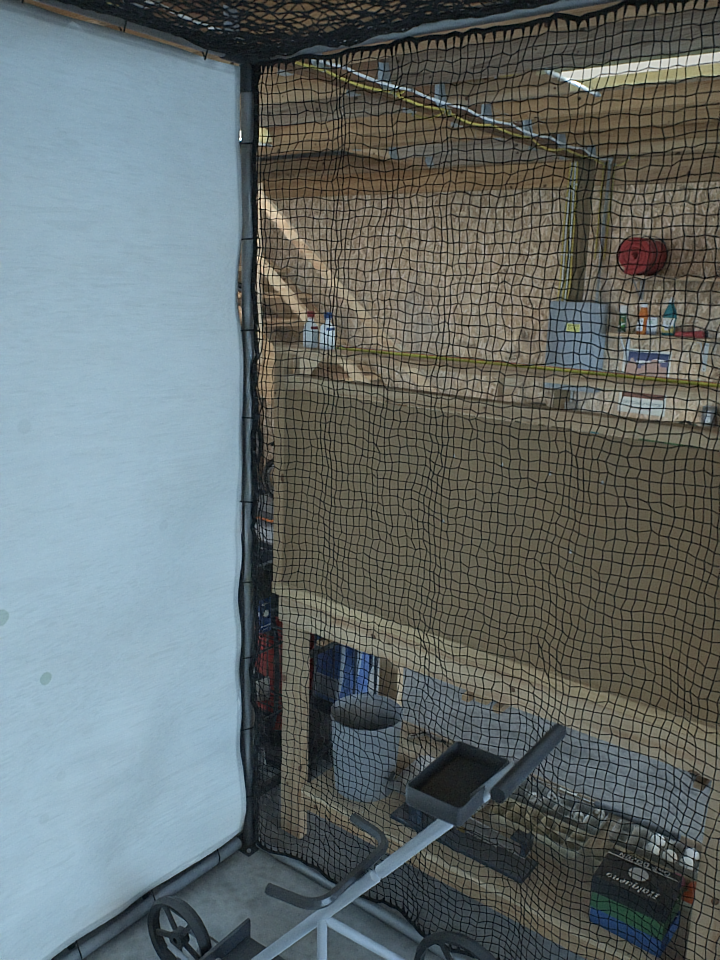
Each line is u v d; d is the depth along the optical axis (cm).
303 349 239.4
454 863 242.3
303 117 425.2
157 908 224.2
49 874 212.3
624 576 192.1
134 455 210.9
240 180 224.8
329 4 134.3
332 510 243.9
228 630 253.6
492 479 195.6
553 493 199.5
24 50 172.7
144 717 230.9
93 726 219.8
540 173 541.4
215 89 213.2
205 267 216.6
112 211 194.4
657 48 277.4
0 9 167.5
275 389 248.8
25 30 172.2
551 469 198.7
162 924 242.3
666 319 497.5
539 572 205.5
